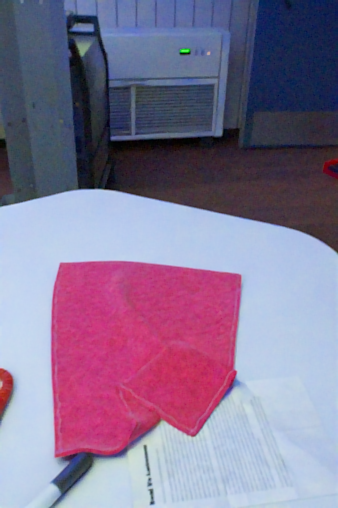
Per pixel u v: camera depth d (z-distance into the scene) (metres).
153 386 0.646
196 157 3.285
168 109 3.270
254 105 3.270
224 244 0.971
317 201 2.815
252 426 0.622
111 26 3.059
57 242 0.959
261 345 0.742
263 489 0.553
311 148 3.476
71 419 0.618
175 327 0.763
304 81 3.219
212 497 0.544
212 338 0.745
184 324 0.769
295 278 0.885
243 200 2.798
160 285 0.849
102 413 0.627
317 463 0.582
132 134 3.221
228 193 2.865
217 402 0.644
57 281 0.850
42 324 0.766
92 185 2.307
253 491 0.551
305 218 2.648
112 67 2.978
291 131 3.390
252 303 0.823
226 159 3.271
